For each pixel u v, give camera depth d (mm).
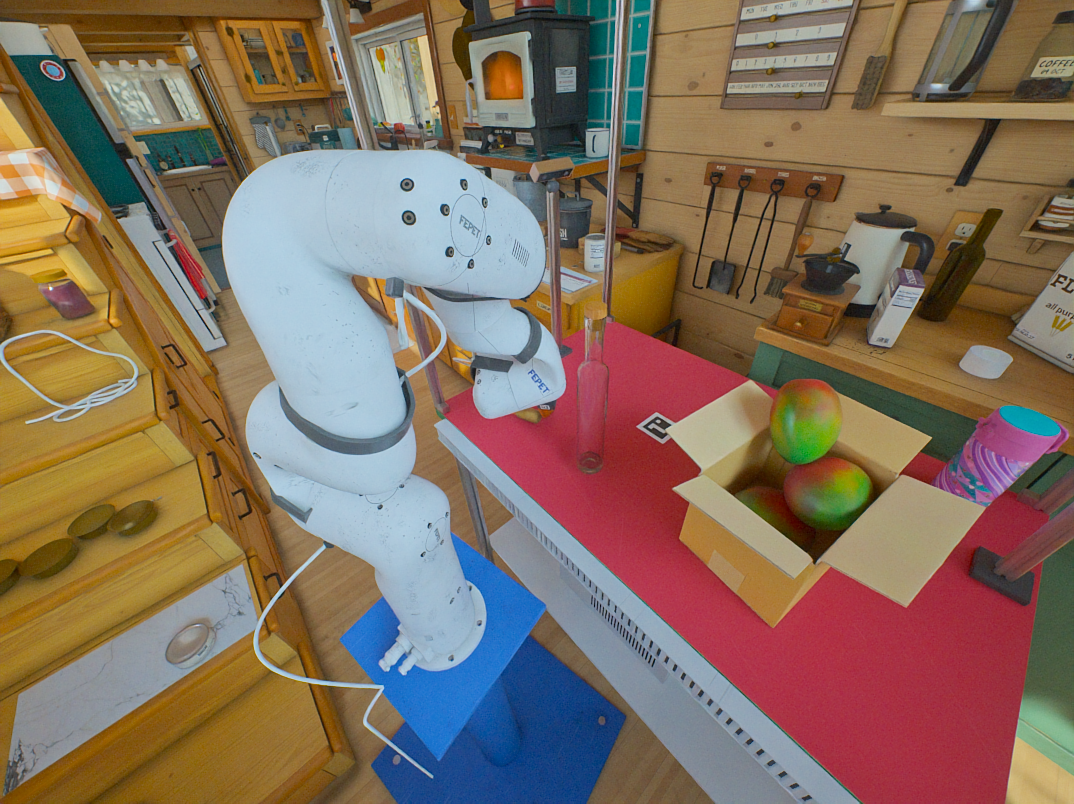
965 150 906
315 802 984
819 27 987
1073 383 753
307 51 3140
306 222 257
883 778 404
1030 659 858
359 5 2381
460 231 248
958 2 718
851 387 897
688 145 1368
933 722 436
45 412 1078
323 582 1435
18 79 1622
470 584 618
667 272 1558
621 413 868
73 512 1034
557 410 887
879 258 916
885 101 969
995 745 418
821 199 1137
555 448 795
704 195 1403
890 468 516
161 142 4377
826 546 598
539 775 997
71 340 1048
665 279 1571
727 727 475
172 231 2606
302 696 1006
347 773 1025
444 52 2093
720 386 926
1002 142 861
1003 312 959
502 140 1512
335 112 3499
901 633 507
